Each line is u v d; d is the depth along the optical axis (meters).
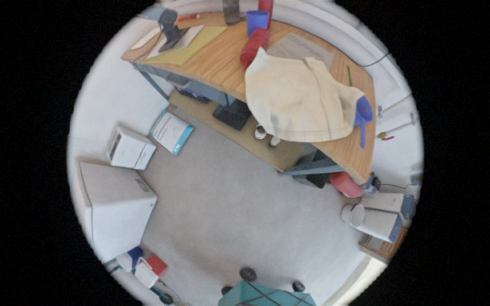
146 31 0.388
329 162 0.365
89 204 0.269
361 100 0.206
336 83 0.245
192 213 1.039
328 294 0.762
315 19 0.231
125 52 0.353
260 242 0.989
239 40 0.286
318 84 0.235
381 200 0.689
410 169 0.333
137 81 0.674
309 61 0.251
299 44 0.284
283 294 0.607
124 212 0.594
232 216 1.035
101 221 0.353
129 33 0.277
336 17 0.151
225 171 1.099
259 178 1.085
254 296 0.532
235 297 0.532
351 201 1.020
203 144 1.140
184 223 1.022
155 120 1.172
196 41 0.291
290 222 1.015
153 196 0.970
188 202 1.056
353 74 0.268
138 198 0.761
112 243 0.452
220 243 0.990
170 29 0.227
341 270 0.851
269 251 0.969
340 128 0.225
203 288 0.871
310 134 0.231
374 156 0.649
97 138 0.530
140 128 1.016
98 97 0.387
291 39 0.289
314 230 0.991
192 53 0.276
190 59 0.274
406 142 0.295
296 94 0.243
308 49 0.280
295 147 0.941
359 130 0.233
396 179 0.534
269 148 0.942
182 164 1.113
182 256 0.955
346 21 0.148
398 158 0.420
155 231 0.997
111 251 0.423
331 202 1.031
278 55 0.269
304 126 0.231
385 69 0.185
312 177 0.977
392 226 0.401
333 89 0.236
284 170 0.914
